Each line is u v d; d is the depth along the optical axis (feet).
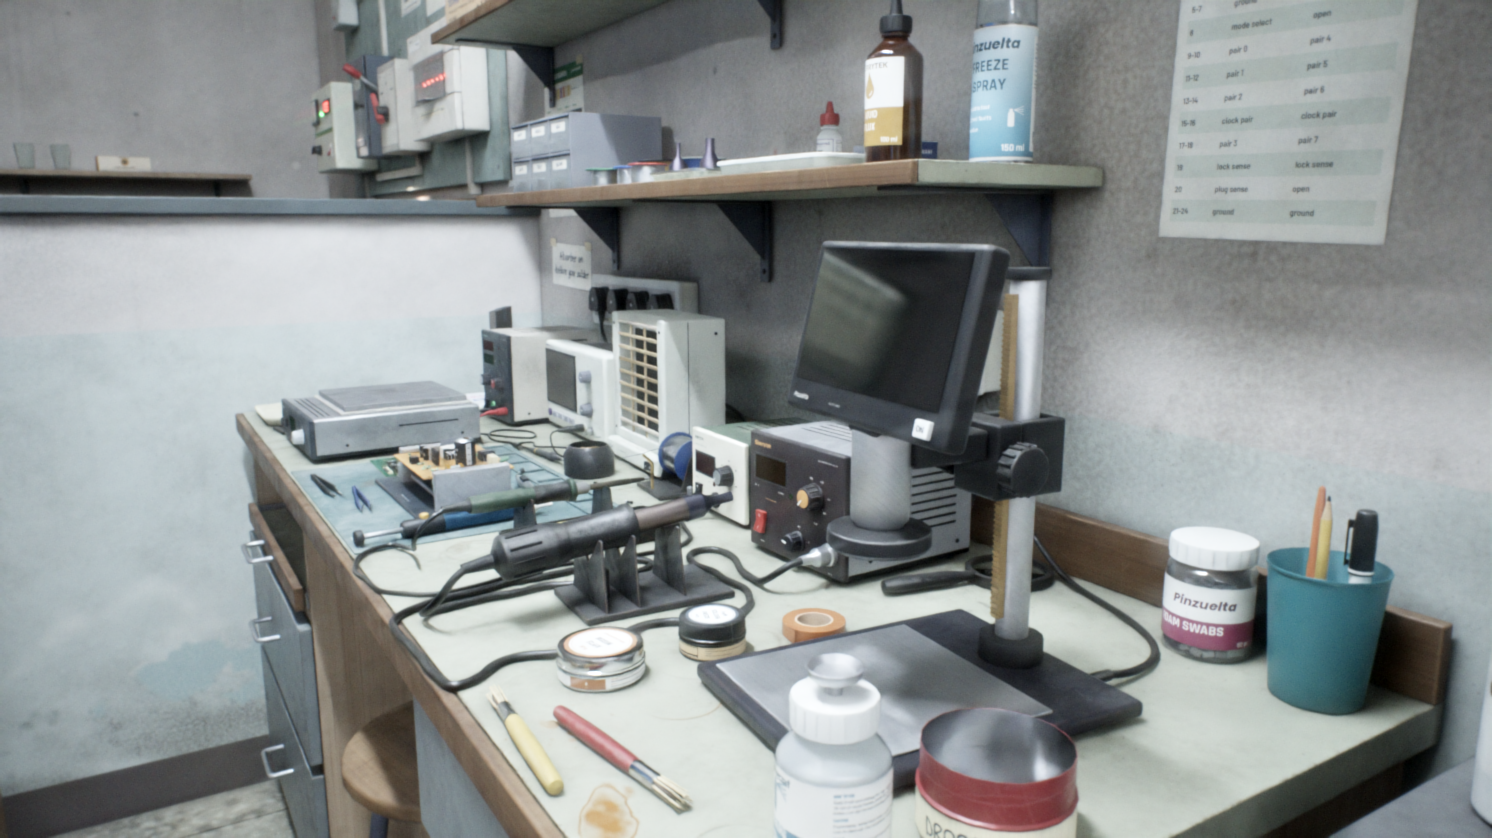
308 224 6.358
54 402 5.803
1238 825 2.002
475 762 2.233
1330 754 2.171
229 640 6.494
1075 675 2.433
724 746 2.209
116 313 5.894
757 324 4.839
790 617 2.832
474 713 2.361
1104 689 2.359
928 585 3.131
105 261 5.827
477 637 2.798
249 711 6.626
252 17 12.626
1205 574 2.862
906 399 2.058
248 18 12.605
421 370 6.867
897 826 1.913
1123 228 3.055
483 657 2.667
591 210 5.935
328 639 4.758
